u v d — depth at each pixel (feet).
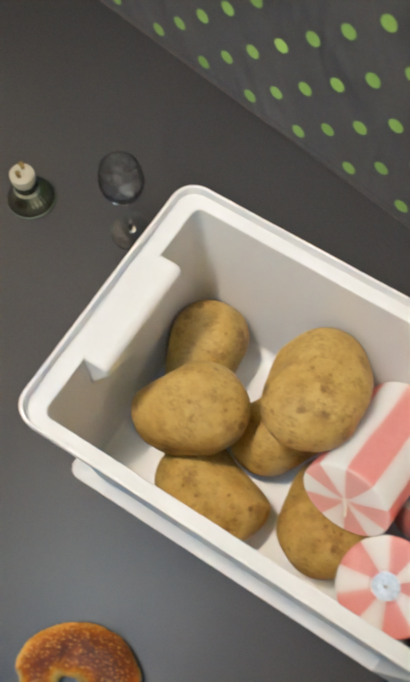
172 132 2.650
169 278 1.770
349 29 2.038
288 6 2.143
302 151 2.616
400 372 1.950
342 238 2.499
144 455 2.248
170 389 1.896
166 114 2.676
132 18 2.792
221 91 2.707
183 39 2.652
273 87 2.480
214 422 1.849
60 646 2.004
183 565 2.149
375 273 2.454
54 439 1.606
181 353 2.080
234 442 1.929
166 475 2.045
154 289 1.756
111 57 2.765
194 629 2.090
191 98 2.698
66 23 2.821
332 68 2.204
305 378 1.785
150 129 2.655
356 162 2.458
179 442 1.912
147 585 2.131
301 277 1.829
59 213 2.545
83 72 2.743
